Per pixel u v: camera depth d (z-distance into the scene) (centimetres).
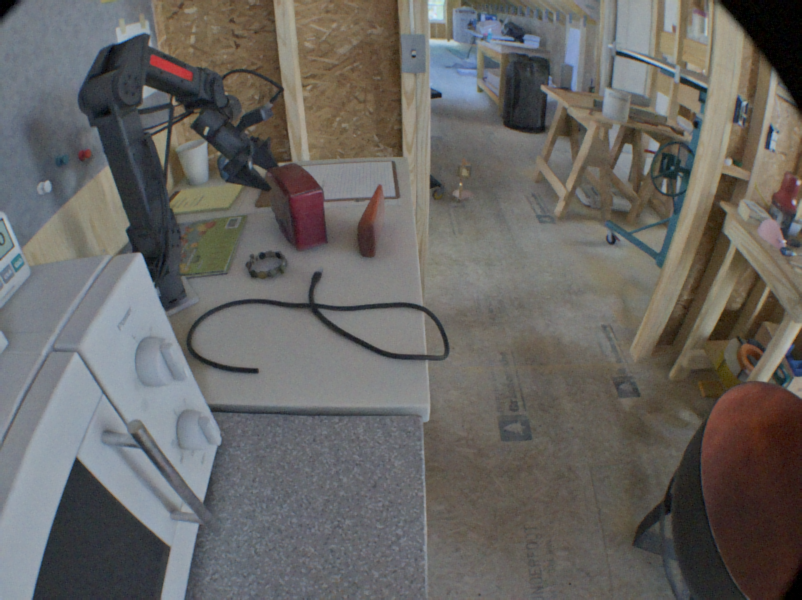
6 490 16.7
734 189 115.7
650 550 112.9
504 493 137.5
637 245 221.7
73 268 31.4
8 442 18.9
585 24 465.4
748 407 103.5
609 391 164.2
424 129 112.2
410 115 109.4
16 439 19.1
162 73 52.0
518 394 167.0
